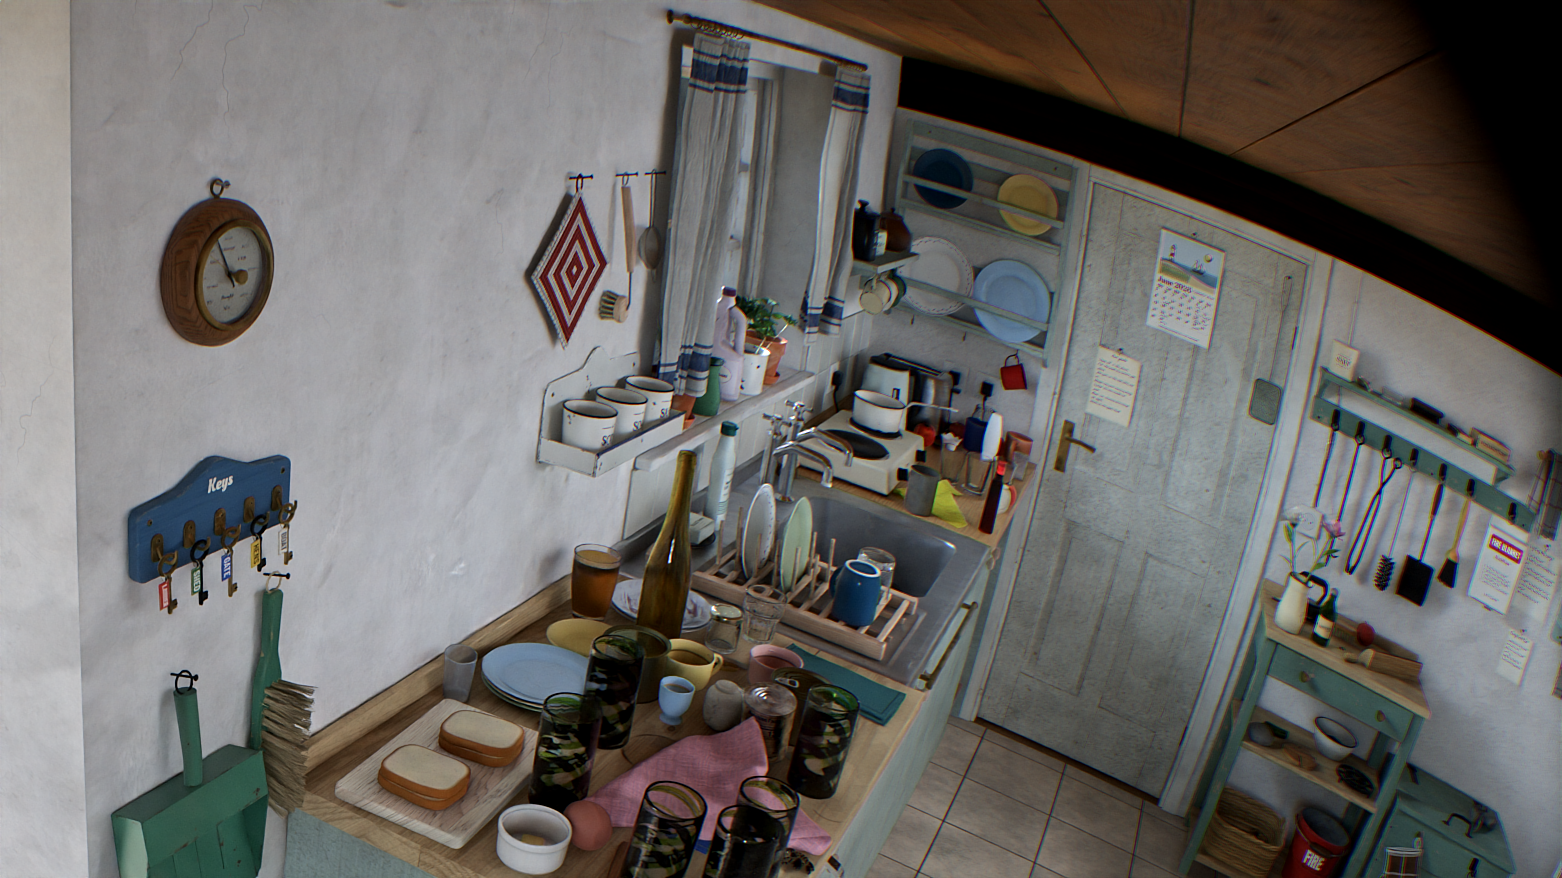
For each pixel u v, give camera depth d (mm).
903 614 2270
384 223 1461
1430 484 2261
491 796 1688
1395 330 2185
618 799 1650
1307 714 2804
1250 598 2833
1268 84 769
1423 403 2164
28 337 1219
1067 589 3318
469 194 1572
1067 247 2846
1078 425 3095
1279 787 2944
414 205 1492
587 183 1801
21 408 1268
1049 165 2784
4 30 1068
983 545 2600
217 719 1588
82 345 1189
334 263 1421
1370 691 2374
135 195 1158
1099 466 3100
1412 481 2306
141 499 1336
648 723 1886
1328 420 2448
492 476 1891
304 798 1736
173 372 1297
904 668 2068
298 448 1504
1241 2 485
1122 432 3000
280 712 1592
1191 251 2605
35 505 1313
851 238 2740
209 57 1150
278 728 1607
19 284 1197
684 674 1927
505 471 1917
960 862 3061
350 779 1717
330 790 1728
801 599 2292
